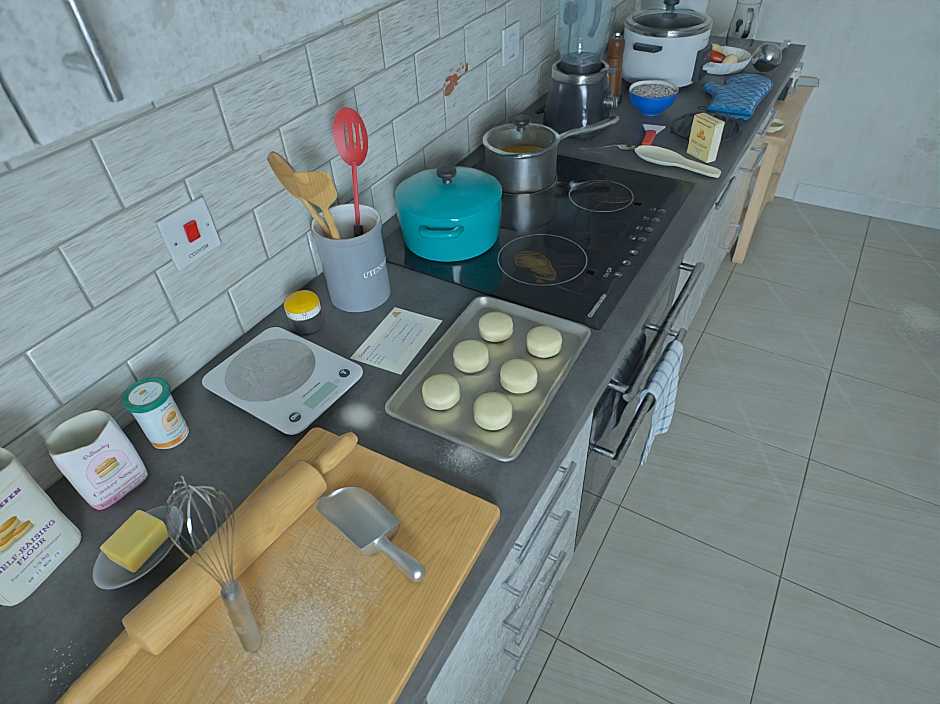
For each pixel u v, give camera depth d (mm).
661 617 1630
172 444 940
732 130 1658
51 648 733
